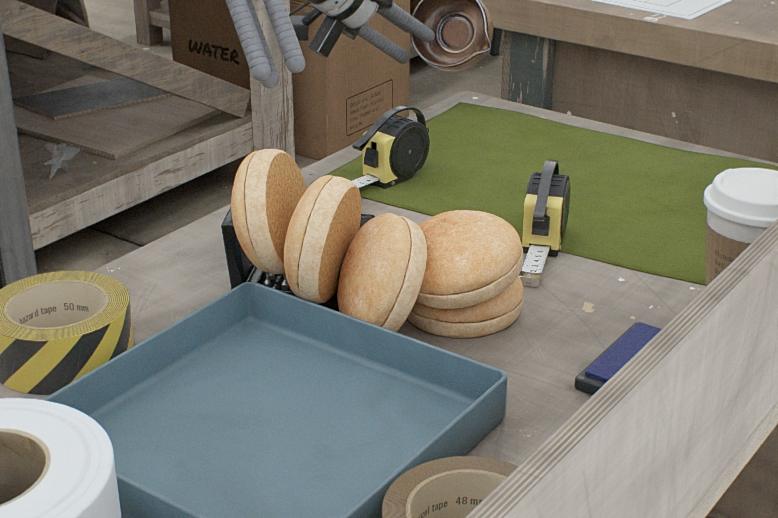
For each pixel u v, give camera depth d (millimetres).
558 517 626
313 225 979
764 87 1532
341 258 1041
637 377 682
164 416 921
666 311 1076
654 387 696
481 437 895
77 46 2705
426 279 998
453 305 998
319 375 973
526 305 1085
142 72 2886
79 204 2834
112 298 991
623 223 1236
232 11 1041
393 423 914
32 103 3251
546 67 1686
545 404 944
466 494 796
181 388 956
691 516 834
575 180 1335
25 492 675
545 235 1154
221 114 3248
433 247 1012
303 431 904
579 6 1601
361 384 962
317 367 984
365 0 1442
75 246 2988
